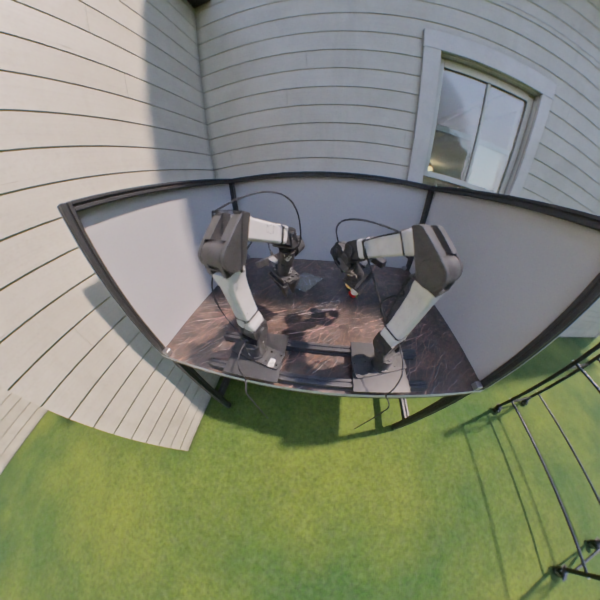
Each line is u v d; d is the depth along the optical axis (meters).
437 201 0.711
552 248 0.192
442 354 0.537
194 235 0.720
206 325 0.711
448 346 0.563
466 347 0.518
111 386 0.424
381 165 0.774
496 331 0.382
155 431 0.599
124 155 0.359
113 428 0.392
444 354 0.536
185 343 0.624
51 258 0.227
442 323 0.672
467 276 0.543
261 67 0.474
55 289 0.248
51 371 0.225
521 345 0.281
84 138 0.208
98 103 0.189
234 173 0.927
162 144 0.496
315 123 0.679
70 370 0.283
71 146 0.186
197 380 0.750
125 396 0.479
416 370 0.502
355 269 0.498
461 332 0.561
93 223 0.271
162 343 0.557
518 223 0.284
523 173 0.474
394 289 0.909
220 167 0.902
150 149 0.451
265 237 0.386
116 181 0.370
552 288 0.199
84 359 0.335
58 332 0.258
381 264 0.524
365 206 0.914
